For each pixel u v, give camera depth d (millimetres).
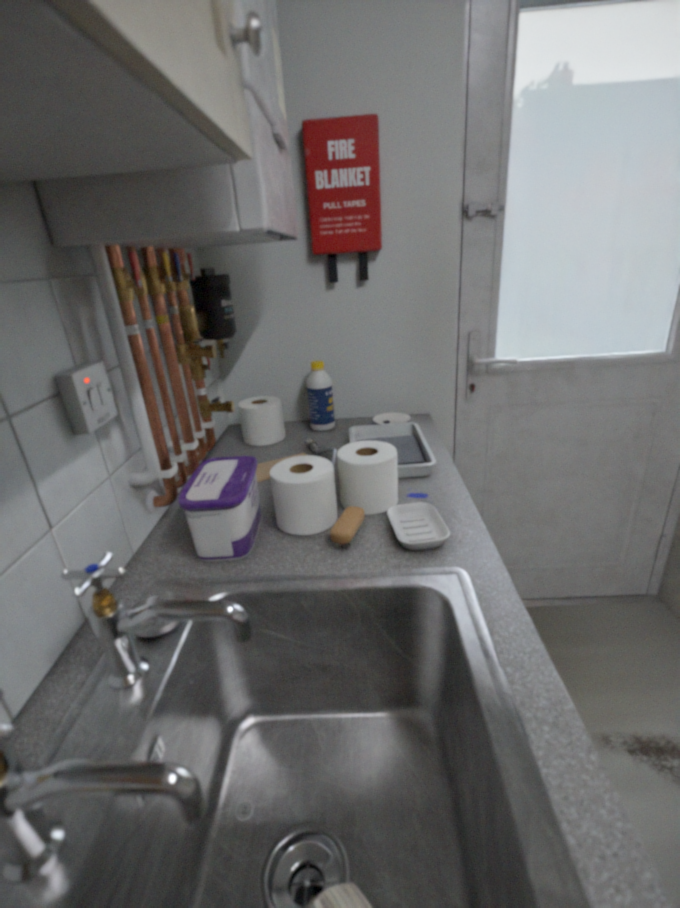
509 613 607
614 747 1322
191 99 327
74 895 363
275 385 1349
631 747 1319
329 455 1131
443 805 623
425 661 707
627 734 1354
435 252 1195
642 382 1499
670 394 1514
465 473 1646
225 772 681
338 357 1312
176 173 582
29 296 566
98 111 330
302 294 1243
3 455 512
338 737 722
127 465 780
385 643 707
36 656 546
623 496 1667
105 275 649
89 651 594
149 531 847
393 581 678
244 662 725
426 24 1008
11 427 528
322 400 1256
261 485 1004
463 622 594
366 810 625
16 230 558
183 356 930
